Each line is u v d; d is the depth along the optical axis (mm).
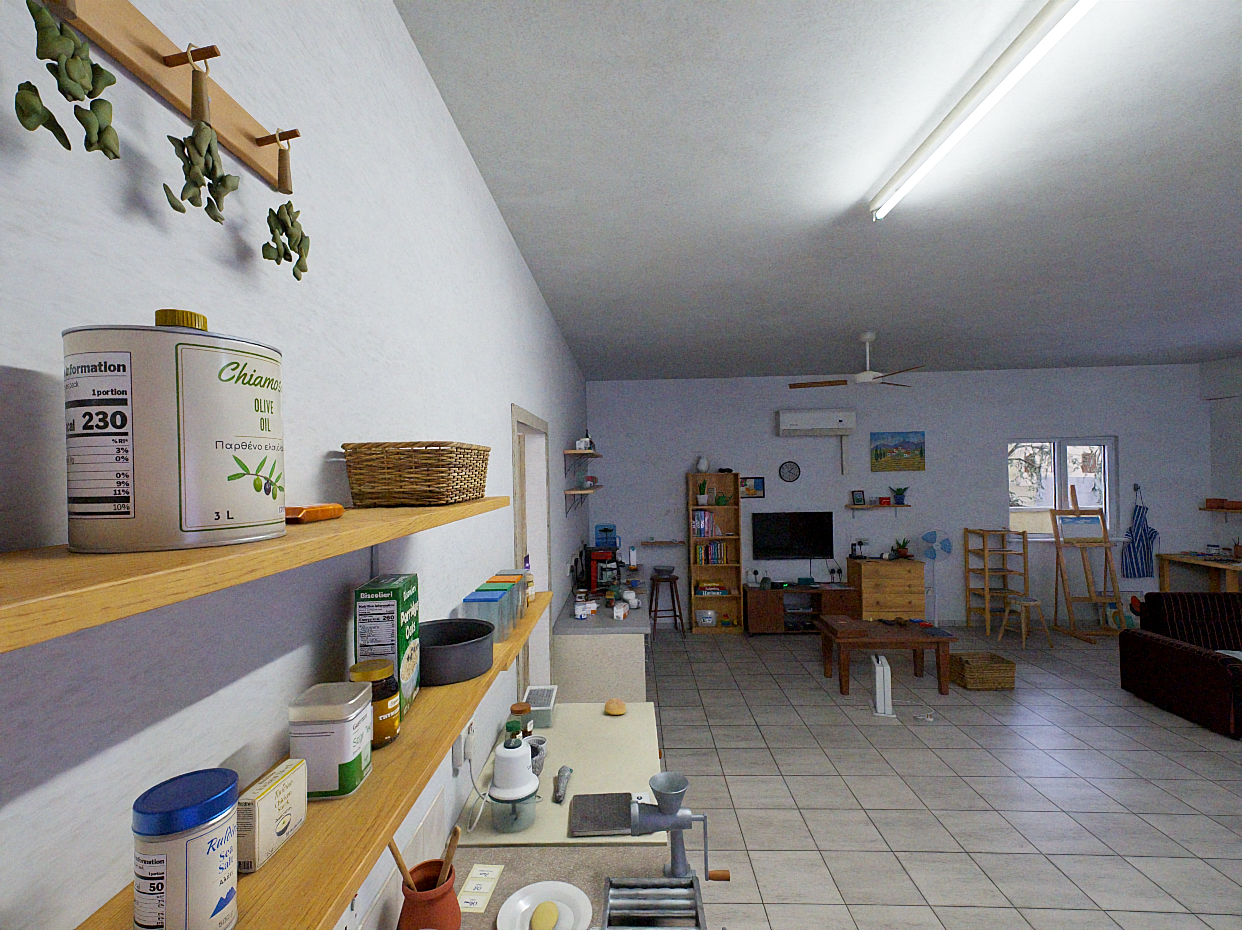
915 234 2716
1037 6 1398
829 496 6801
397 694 884
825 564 6802
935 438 6771
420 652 1101
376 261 1197
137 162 626
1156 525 6711
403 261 1340
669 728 4235
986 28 1458
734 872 2738
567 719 2277
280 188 788
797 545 6706
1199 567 6700
